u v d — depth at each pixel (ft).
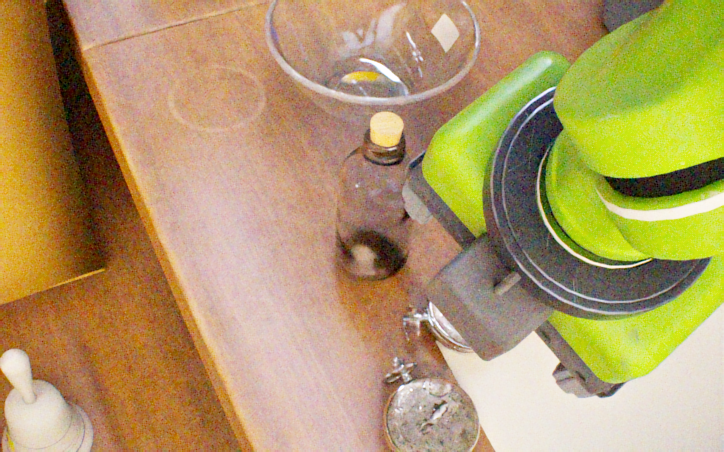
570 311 0.902
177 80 1.992
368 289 1.705
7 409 2.138
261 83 2.002
